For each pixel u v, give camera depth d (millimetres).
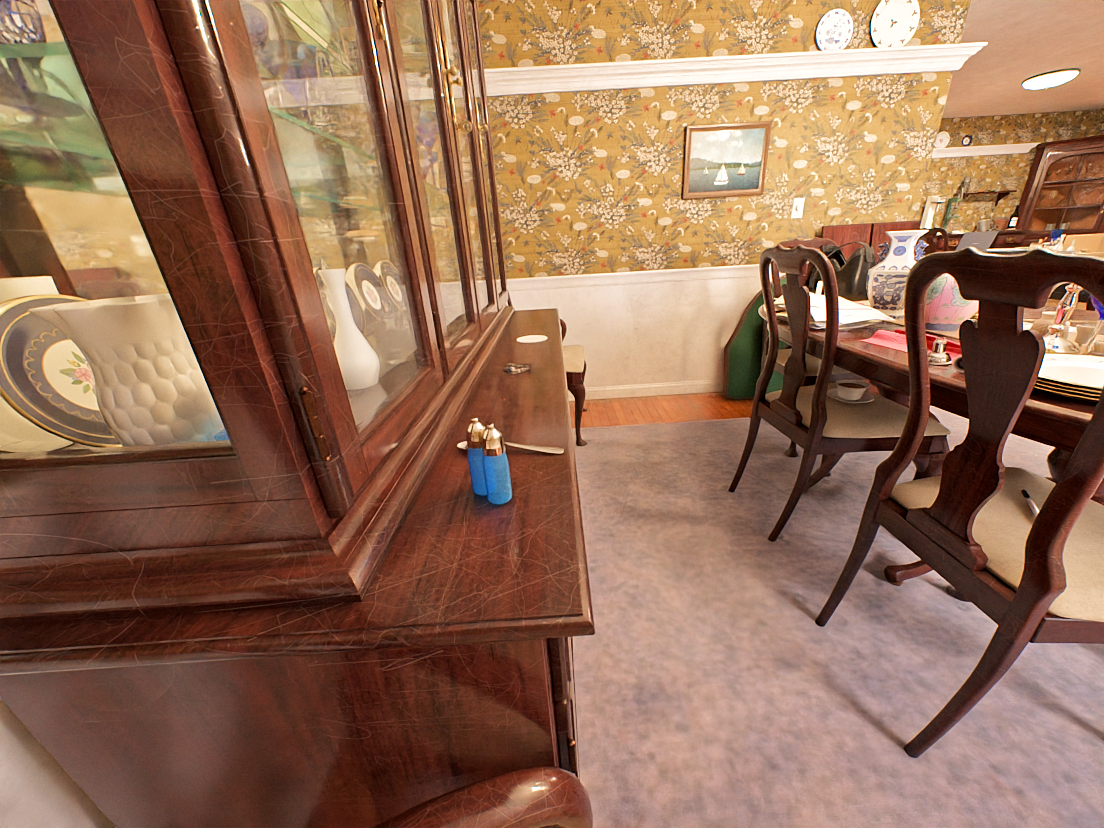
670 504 1816
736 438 2364
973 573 824
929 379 986
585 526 1707
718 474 2021
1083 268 566
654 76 2326
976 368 784
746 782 884
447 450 582
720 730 979
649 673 1117
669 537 1617
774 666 1116
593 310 2851
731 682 1083
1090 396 789
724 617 1267
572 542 390
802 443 1450
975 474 824
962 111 5186
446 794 351
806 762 912
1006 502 941
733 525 1663
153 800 427
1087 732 936
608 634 1234
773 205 2633
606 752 950
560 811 362
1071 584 739
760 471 2026
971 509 831
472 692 378
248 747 398
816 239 2218
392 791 434
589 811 389
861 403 1508
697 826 823
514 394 786
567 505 445
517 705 387
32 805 449
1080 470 648
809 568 1431
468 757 416
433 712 387
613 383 3063
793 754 927
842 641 1173
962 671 1077
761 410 1702
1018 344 693
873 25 2280
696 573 1438
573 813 370
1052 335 1083
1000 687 1035
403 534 415
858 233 2630
